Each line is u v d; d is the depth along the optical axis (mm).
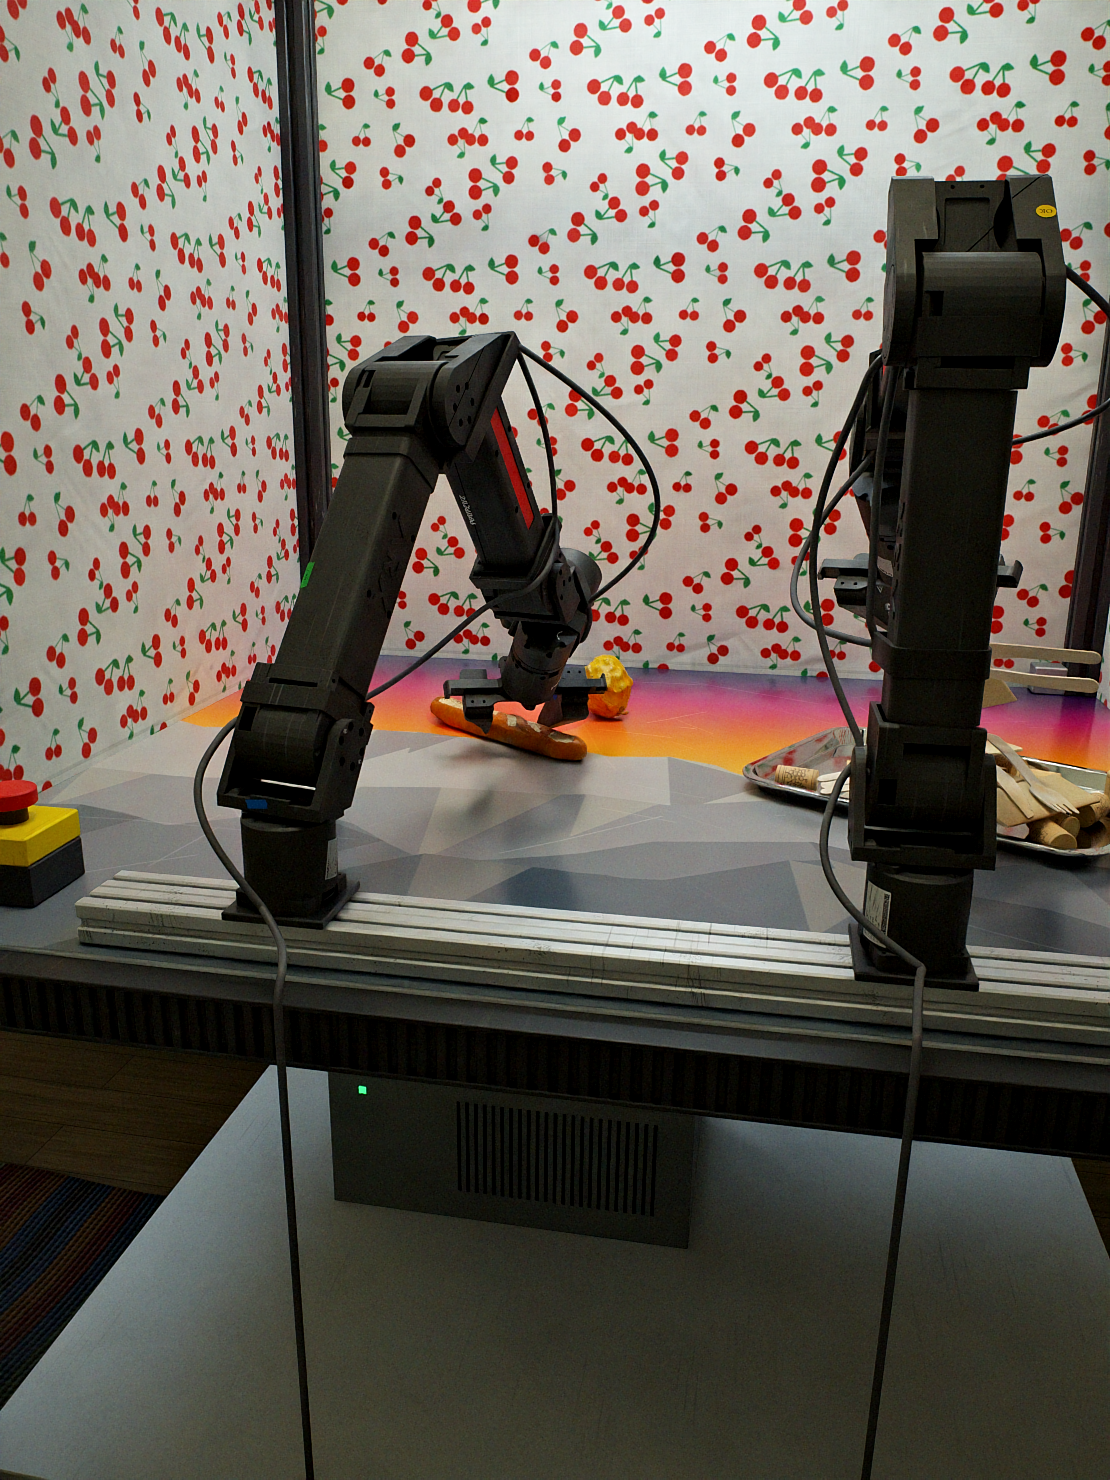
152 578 1251
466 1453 1015
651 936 726
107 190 1118
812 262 1446
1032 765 1152
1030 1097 630
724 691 1498
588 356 1529
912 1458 1013
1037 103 1352
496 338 850
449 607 1660
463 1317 1171
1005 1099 633
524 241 1504
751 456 1525
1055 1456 1014
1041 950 779
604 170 1462
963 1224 1312
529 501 977
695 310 1488
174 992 718
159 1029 728
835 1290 1212
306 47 1457
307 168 1492
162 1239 1275
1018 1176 1397
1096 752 1243
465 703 1164
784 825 1012
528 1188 1286
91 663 1147
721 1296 1202
